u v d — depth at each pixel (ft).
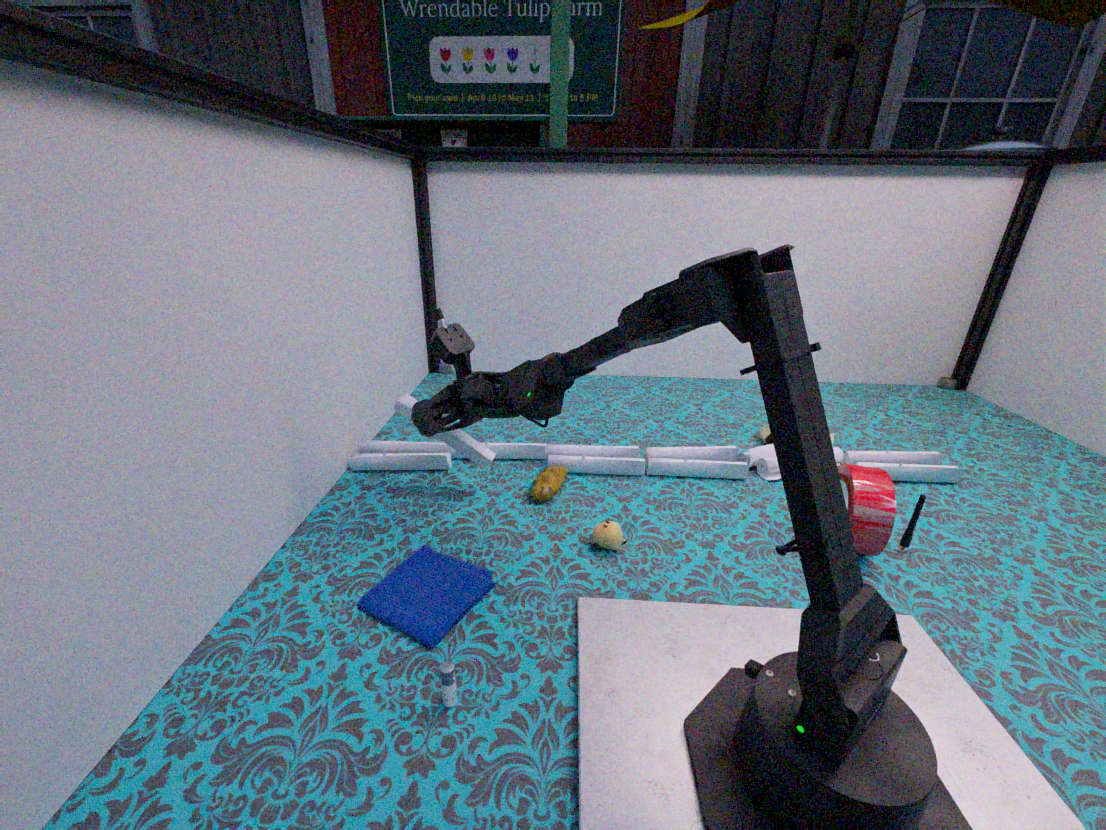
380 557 2.255
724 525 2.509
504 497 2.722
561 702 1.614
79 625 1.353
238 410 1.976
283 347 2.271
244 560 2.047
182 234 1.660
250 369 2.041
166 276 1.601
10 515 1.174
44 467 1.247
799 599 2.046
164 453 1.619
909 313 4.250
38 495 1.235
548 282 4.338
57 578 1.289
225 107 1.708
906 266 4.100
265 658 1.755
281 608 1.969
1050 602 2.047
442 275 4.372
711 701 1.548
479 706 1.598
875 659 1.188
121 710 1.493
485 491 2.776
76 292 1.311
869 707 1.111
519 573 2.169
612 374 4.643
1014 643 1.853
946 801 1.296
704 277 1.080
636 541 2.383
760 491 2.810
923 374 4.456
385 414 3.580
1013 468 3.090
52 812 1.298
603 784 1.351
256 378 2.082
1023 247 3.884
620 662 1.709
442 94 10.335
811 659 1.109
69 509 1.314
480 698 1.623
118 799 1.340
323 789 1.368
